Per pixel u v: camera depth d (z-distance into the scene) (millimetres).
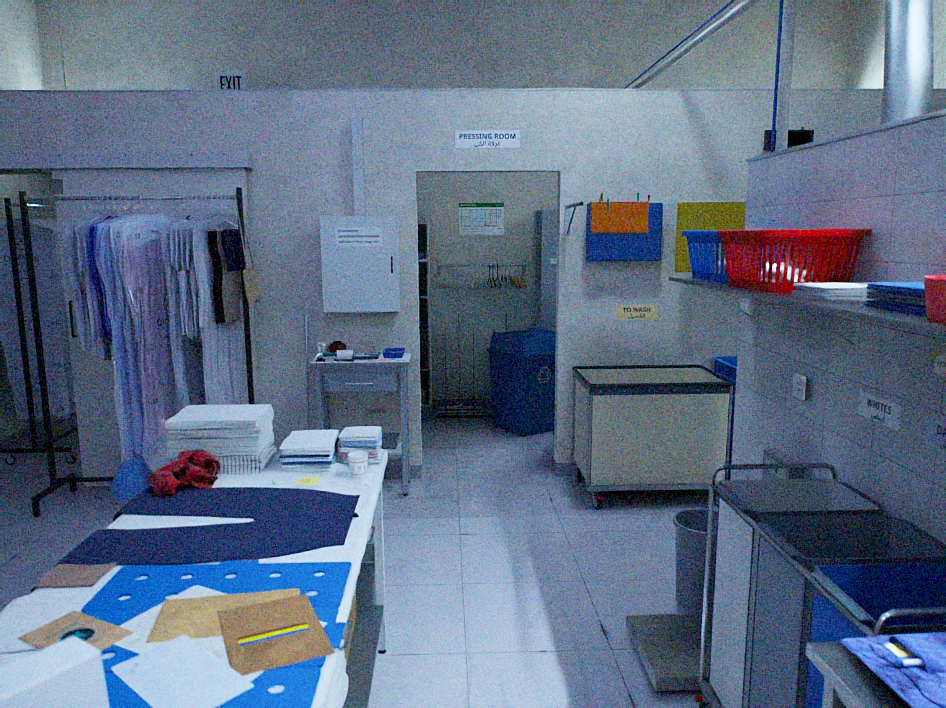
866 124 4792
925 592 1835
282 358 4934
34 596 1716
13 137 4638
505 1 6514
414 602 3395
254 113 4660
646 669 2802
